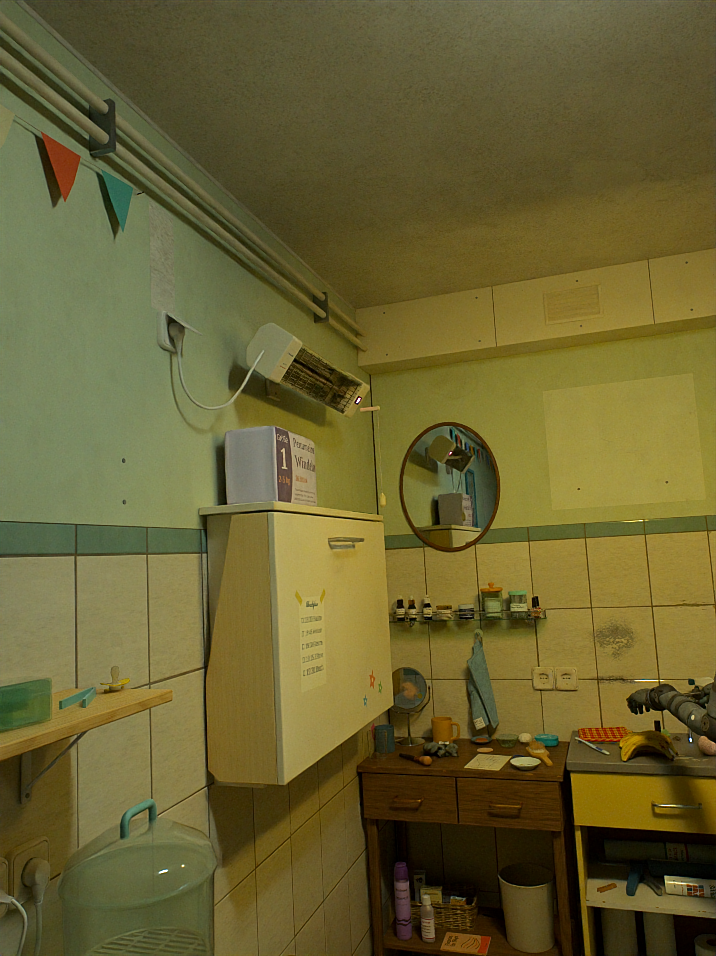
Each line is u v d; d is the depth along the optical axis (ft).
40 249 4.004
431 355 8.904
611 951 7.740
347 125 5.348
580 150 5.853
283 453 5.508
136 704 3.428
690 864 7.412
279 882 6.019
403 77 4.845
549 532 8.732
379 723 8.812
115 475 4.451
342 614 6.203
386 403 9.562
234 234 6.259
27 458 3.781
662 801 6.935
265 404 6.552
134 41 4.384
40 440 3.880
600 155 5.944
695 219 7.221
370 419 9.532
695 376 8.352
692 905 6.920
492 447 9.050
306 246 7.365
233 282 6.163
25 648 3.659
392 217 6.835
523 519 8.847
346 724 6.070
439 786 7.606
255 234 6.662
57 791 3.780
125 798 4.281
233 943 5.266
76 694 3.480
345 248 7.461
